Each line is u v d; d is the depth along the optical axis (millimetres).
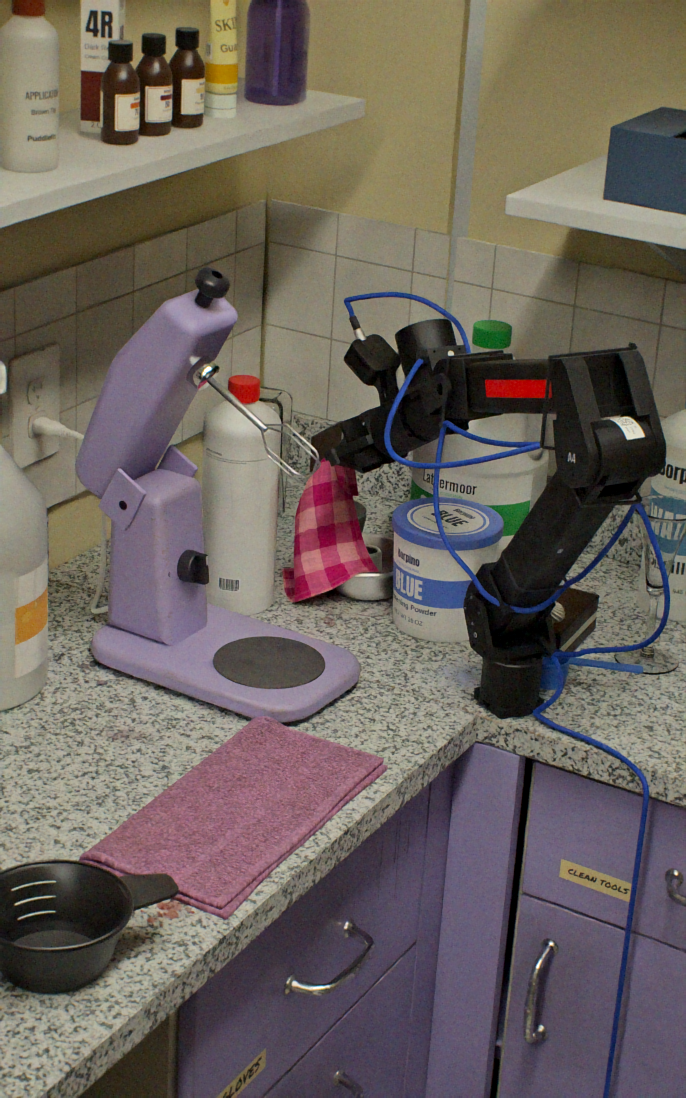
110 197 2252
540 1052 2199
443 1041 2237
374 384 2168
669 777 1978
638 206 2069
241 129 2103
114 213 2266
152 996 1603
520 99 2331
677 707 2107
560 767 2039
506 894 2131
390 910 2051
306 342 2577
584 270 2352
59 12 2091
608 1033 2144
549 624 2062
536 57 2304
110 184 1899
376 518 2522
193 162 2012
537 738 2040
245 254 2517
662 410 2361
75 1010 1580
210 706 2048
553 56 2294
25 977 1582
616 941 2099
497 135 2360
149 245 2327
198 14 2312
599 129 2295
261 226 2534
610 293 2345
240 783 1892
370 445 2192
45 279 2170
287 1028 1900
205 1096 1782
